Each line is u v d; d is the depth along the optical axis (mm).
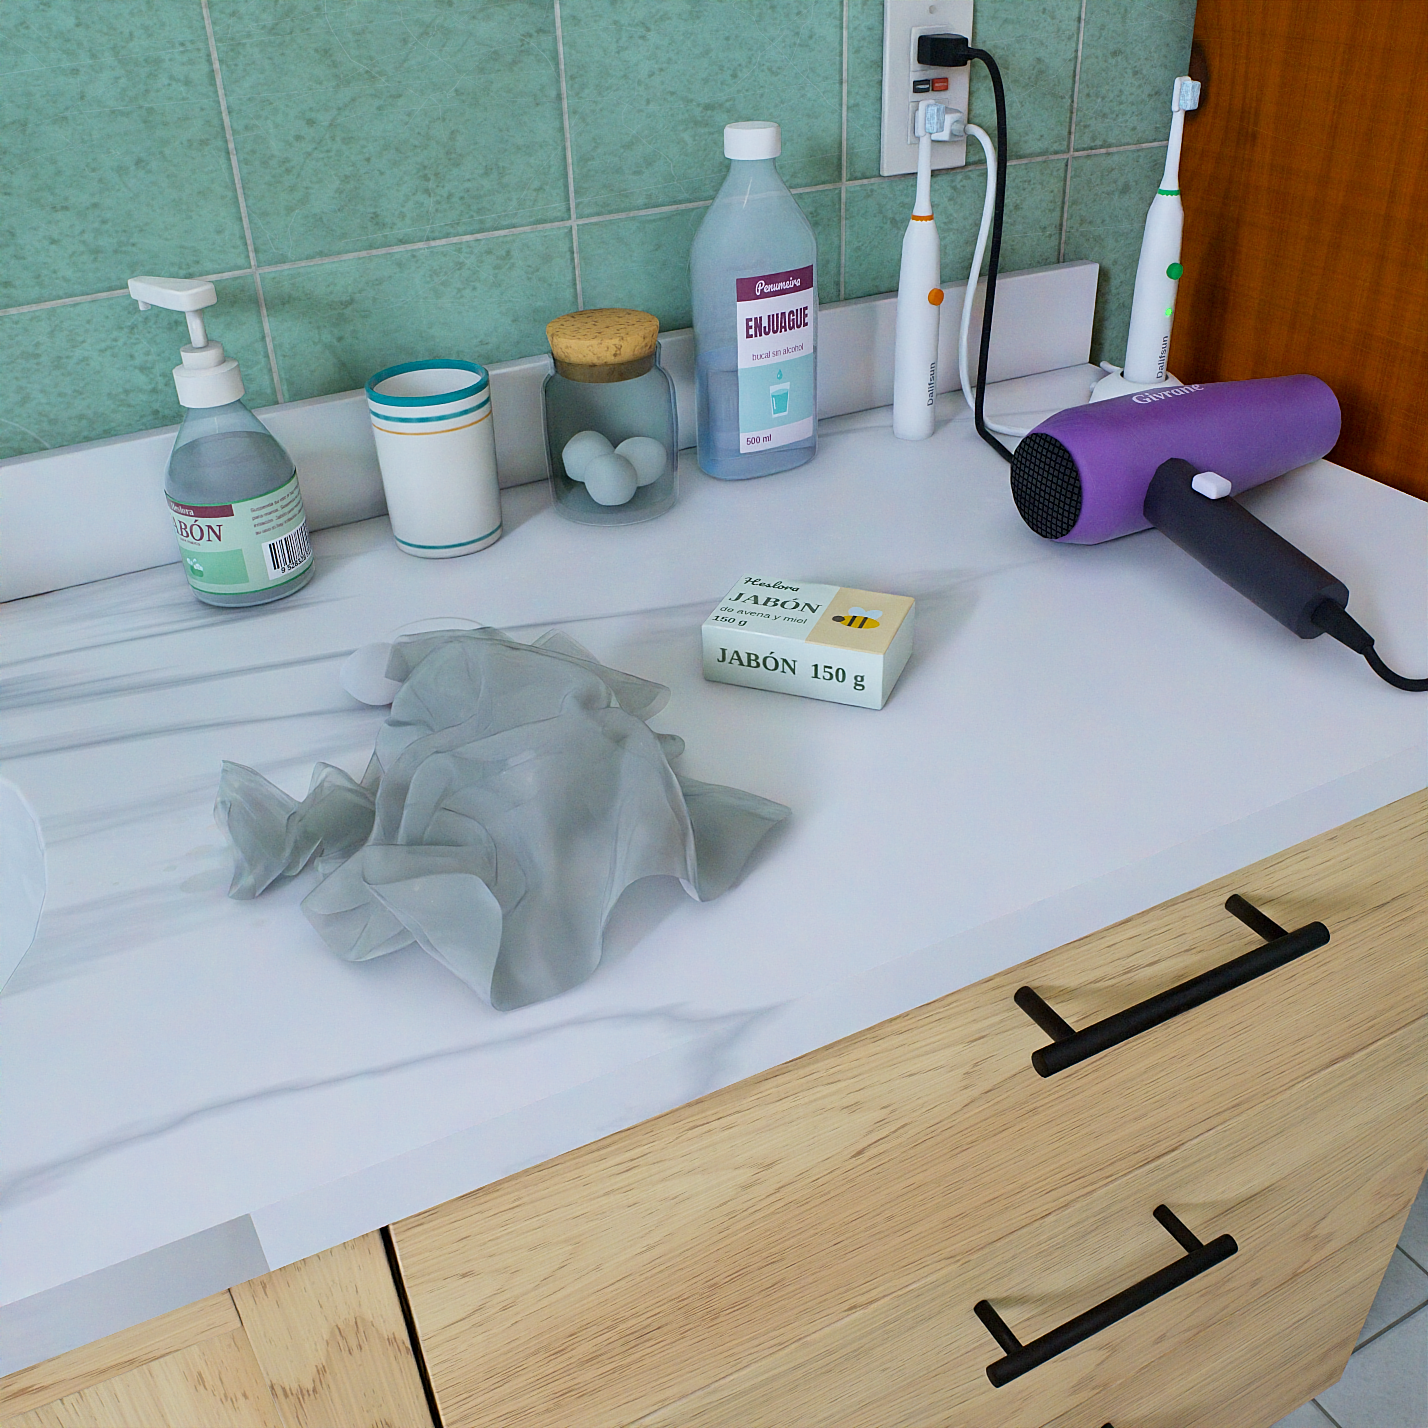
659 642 711
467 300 841
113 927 530
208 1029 481
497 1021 481
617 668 690
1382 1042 815
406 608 754
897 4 872
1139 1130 719
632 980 497
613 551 807
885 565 779
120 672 704
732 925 521
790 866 550
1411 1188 962
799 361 867
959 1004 586
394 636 727
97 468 768
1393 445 940
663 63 827
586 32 797
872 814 578
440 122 783
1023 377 1052
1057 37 945
